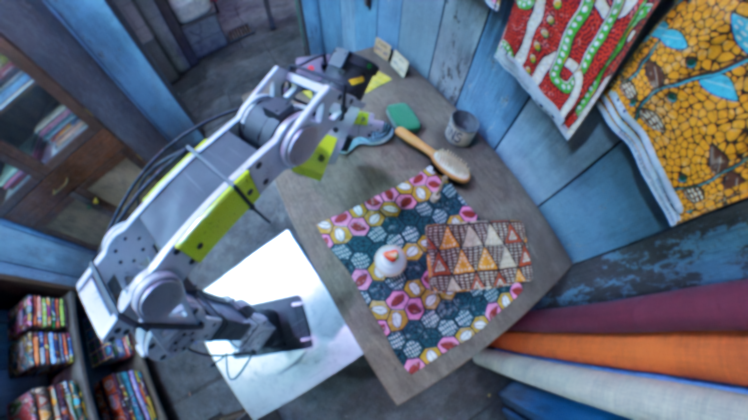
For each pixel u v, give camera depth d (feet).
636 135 0.803
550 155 1.676
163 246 0.493
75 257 3.086
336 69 0.841
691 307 0.688
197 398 3.220
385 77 2.588
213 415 2.997
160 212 0.532
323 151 0.931
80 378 1.728
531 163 1.911
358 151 2.205
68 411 1.375
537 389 2.784
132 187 0.614
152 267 0.459
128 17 3.665
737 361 0.445
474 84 2.036
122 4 3.313
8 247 1.727
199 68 6.459
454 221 1.983
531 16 0.960
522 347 2.628
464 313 1.721
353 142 2.180
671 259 0.938
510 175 2.165
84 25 1.714
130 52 2.516
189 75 6.340
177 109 4.051
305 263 1.975
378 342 1.647
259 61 6.378
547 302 2.420
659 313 0.883
